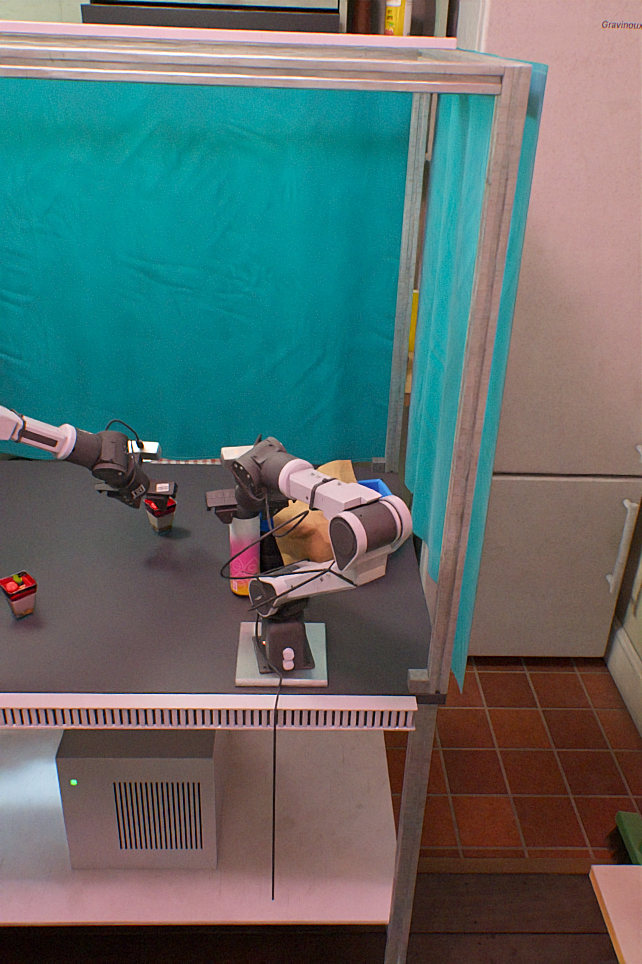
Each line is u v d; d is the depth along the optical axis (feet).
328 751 6.714
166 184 5.654
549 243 6.761
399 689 4.417
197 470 6.475
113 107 5.458
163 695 4.338
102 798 5.423
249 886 5.658
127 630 4.770
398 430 6.368
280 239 5.846
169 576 5.240
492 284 3.398
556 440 7.584
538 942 6.189
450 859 6.758
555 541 8.089
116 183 5.682
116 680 4.411
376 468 6.521
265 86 3.035
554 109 6.301
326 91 5.408
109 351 6.193
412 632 4.833
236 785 6.390
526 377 7.293
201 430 6.522
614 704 8.377
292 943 6.118
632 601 8.398
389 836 6.037
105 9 6.470
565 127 6.361
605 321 7.075
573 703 8.370
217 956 6.018
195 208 5.762
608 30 6.069
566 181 6.543
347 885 5.687
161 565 5.342
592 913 6.405
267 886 5.662
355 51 5.190
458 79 3.059
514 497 7.850
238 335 6.212
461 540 3.955
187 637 4.732
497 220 3.294
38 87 5.363
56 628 4.767
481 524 4.015
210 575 5.263
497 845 6.897
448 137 5.152
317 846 5.945
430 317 5.675
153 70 3.023
